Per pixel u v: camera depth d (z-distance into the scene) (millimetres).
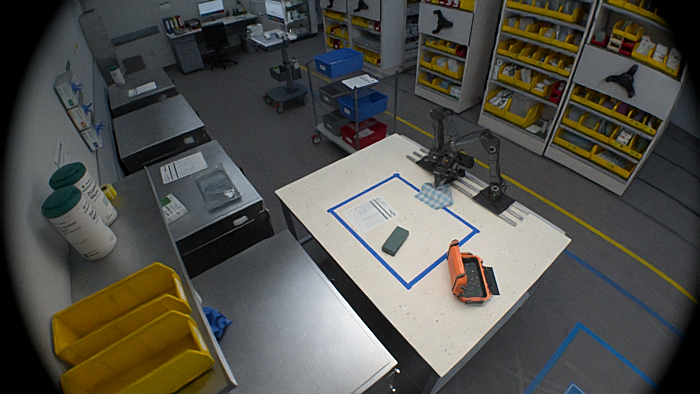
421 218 1810
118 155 2269
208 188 1678
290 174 3429
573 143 3199
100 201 847
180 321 601
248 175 3449
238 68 5967
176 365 519
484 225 1750
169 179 1847
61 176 748
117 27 5208
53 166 976
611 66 2457
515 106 3563
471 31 3450
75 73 1996
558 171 3280
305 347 1097
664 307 2046
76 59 2225
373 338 1116
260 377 1023
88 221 735
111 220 892
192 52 5763
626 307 2097
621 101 2673
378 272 1556
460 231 1726
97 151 1735
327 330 1141
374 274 1548
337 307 1207
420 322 1358
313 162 3574
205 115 4571
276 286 1286
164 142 2211
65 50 1879
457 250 1415
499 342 2012
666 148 3553
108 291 615
